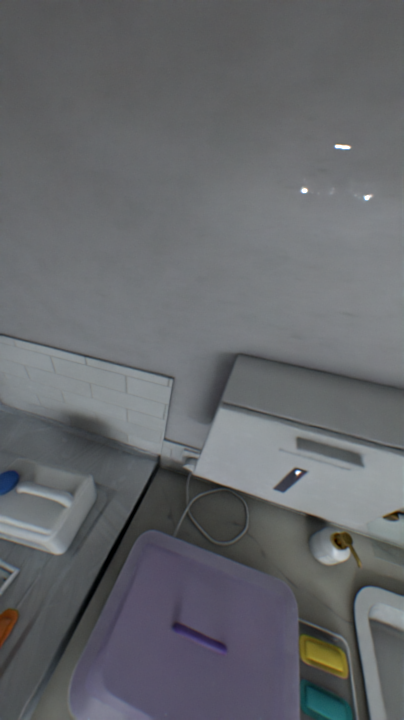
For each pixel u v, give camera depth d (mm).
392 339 326
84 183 321
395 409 323
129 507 627
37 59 258
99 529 581
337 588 548
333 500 350
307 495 363
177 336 434
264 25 202
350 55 198
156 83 242
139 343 474
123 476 695
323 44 199
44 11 235
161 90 244
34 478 520
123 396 589
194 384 499
